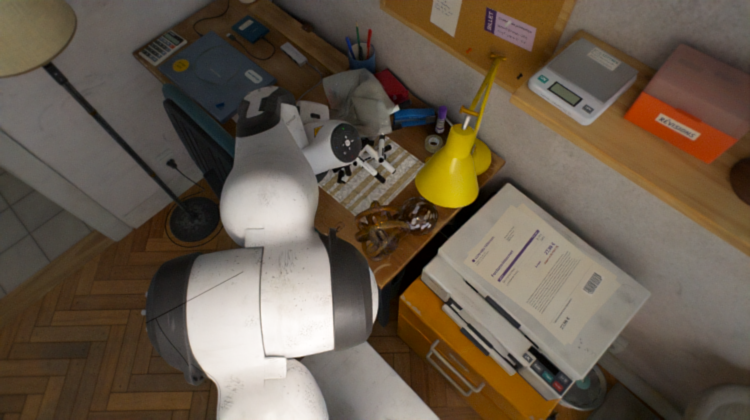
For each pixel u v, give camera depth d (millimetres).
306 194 455
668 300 1144
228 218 434
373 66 1306
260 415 375
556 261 1069
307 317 390
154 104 1663
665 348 1301
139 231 1985
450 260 1085
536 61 913
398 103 1298
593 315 1010
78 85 1414
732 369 1147
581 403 1518
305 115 865
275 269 399
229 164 1016
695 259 983
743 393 1045
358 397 954
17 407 1676
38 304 1852
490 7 906
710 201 642
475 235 1109
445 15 1013
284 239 431
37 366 1740
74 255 1942
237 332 381
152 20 1455
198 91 1339
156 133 1755
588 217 1150
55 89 1371
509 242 1096
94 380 1707
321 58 1408
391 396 952
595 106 703
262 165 449
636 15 721
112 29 1381
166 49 1432
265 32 1455
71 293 1867
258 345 389
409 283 1827
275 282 391
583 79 723
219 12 1522
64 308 1840
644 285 1173
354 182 1194
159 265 1908
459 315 1150
